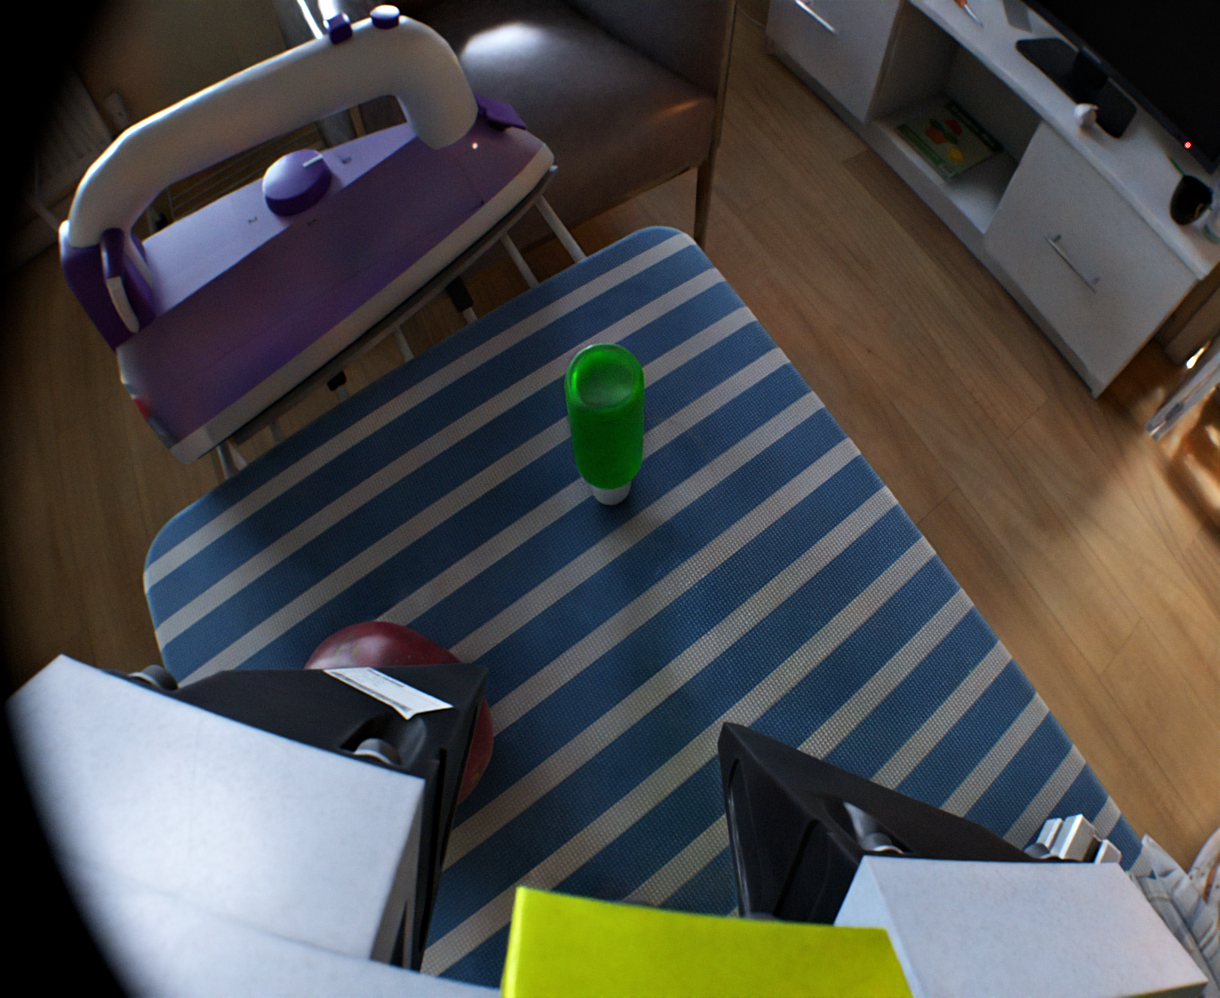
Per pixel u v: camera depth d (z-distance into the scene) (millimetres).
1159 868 293
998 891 70
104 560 1112
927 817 95
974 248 1726
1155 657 1317
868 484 364
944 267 1698
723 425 368
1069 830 271
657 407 368
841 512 355
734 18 1093
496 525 329
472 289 1490
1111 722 1247
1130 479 1501
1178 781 1206
